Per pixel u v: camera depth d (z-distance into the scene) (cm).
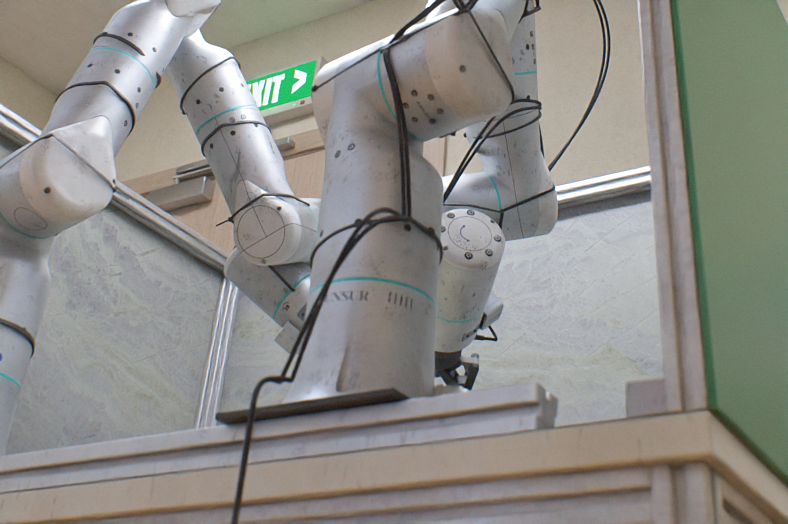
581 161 255.7
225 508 89.0
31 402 171.6
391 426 86.3
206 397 204.8
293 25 339.6
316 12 333.6
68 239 186.9
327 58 323.4
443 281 137.9
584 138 259.0
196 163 320.0
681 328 77.1
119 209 199.4
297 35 336.8
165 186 326.9
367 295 97.0
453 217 140.0
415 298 98.7
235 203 159.8
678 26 91.3
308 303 100.8
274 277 167.6
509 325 182.4
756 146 107.2
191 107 164.0
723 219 87.1
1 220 136.0
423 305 99.2
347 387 92.0
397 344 95.0
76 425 178.1
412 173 105.5
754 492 77.4
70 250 186.7
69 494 97.2
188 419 201.0
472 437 80.1
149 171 336.8
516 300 184.4
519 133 147.2
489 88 109.0
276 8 333.1
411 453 81.8
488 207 146.3
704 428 71.7
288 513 85.6
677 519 71.1
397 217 96.6
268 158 161.6
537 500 76.7
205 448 94.7
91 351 184.9
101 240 193.5
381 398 86.3
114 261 195.0
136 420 189.8
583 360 171.9
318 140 303.9
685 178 82.8
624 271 176.9
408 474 81.0
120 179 342.0
